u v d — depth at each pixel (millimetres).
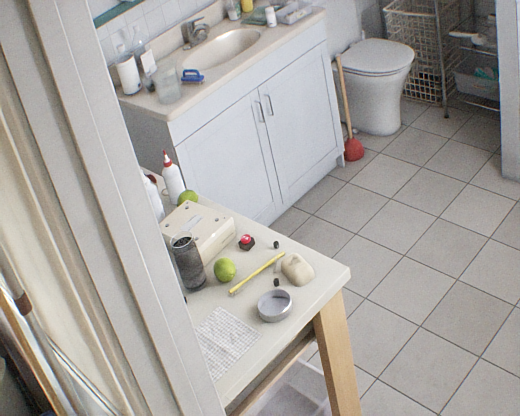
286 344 1542
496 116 3729
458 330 2616
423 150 3633
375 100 3686
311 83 3284
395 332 2694
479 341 2545
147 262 945
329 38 3739
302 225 3380
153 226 935
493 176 3310
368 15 4253
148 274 939
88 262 869
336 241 3221
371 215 3308
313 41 3198
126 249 898
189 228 1821
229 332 1570
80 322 1097
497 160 3405
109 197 853
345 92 3544
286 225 3412
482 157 3456
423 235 3101
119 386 1036
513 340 2501
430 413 2356
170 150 2808
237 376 1462
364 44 3767
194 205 1902
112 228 871
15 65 713
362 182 3538
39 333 1188
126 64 2826
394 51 3608
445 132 3720
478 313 2654
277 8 3208
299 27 3045
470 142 3588
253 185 3188
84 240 855
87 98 799
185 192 1974
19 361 2452
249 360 1489
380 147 3755
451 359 2516
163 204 2067
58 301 1157
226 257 1704
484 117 3749
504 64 2921
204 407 1122
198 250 1742
